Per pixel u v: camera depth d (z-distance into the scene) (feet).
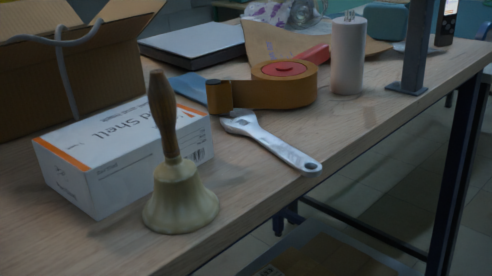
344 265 4.372
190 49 2.917
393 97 2.322
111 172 1.478
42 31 2.625
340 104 2.277
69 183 1.535
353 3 12.214
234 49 3.005
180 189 1.405
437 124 8.277
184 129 1.676
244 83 2.180
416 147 7.545
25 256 1.362
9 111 2.051
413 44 2.235
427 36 2.225
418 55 2.238
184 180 1.401
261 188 1.627
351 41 2.237
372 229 4.904
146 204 1.527
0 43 2.475
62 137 1.638
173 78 2.705
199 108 2.328
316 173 1.665
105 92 2.375
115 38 2.255
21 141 2.087
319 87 2.507
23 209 1.587
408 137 7.881
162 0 2.525
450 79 2.538
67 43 1.802
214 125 2.132
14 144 2.063
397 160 7.198
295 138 1.966
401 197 6.289
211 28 3.419
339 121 2.098
